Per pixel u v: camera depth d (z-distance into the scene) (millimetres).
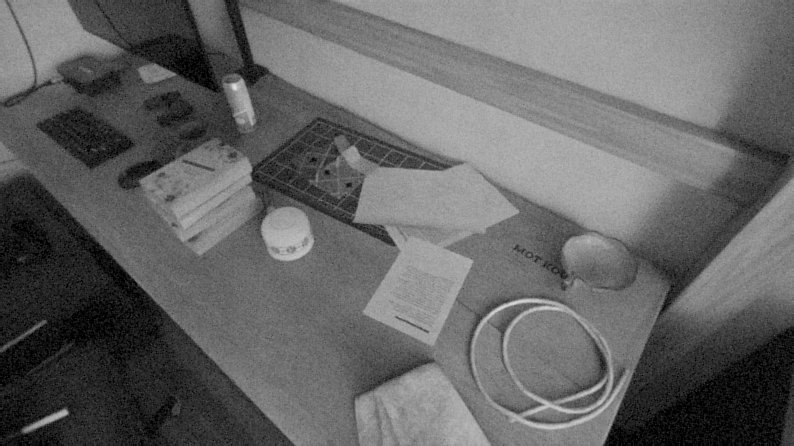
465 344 739
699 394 986
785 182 578
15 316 1071
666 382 1094
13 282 1109
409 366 712
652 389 1146
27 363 1156
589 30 705
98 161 1056
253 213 937
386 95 1124
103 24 1113
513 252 873
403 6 917
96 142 1093
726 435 771
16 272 1131
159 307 1622
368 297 804
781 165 611
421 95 1042
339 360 719
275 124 1188
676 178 717
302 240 842
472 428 625
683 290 786
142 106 1250
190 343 1522
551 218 944
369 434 636
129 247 886
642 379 1006
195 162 828
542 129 878
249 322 768
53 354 1205
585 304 790
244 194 893
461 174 1041
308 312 782
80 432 901
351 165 1057
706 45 615
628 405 1258
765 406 706
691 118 686
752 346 867
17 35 1289
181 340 1530
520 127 910
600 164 841
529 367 711
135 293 1665
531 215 945
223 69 1401
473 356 718
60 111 1231
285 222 838
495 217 940
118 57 1535
